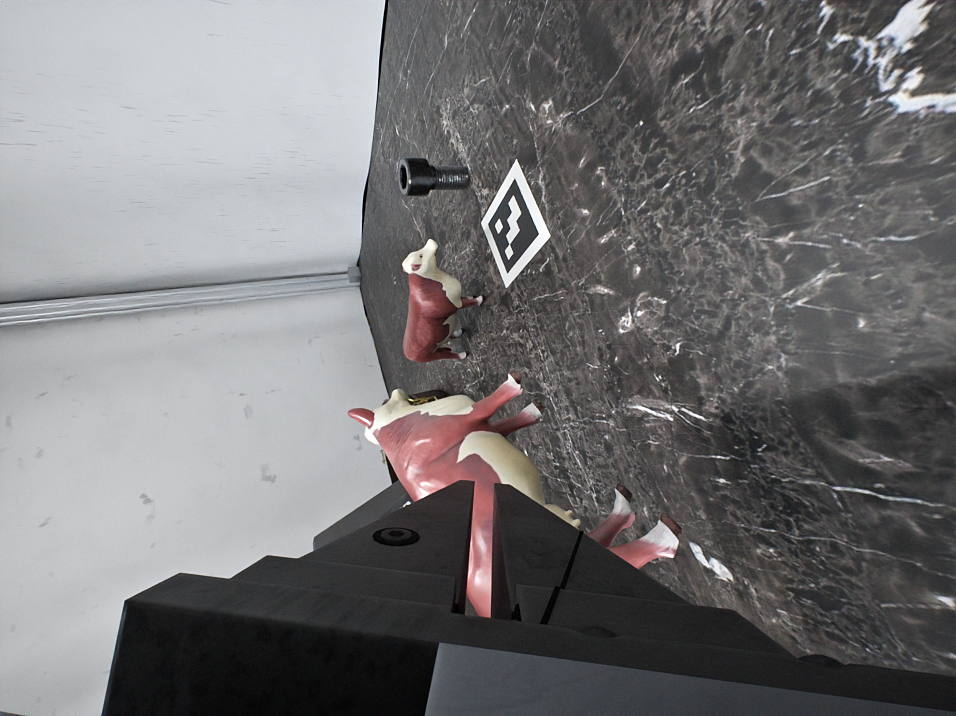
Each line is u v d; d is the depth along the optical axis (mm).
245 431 718
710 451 169
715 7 135
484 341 352
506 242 286
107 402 657
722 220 146
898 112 101
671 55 151
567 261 229
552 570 53
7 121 406
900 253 106
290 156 547
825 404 128
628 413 208
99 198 525
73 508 596
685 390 174
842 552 131
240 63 426
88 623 554
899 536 117
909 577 117
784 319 134
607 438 227
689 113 149
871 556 124
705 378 164
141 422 668
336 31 429
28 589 547
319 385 797
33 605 545
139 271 665
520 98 240
